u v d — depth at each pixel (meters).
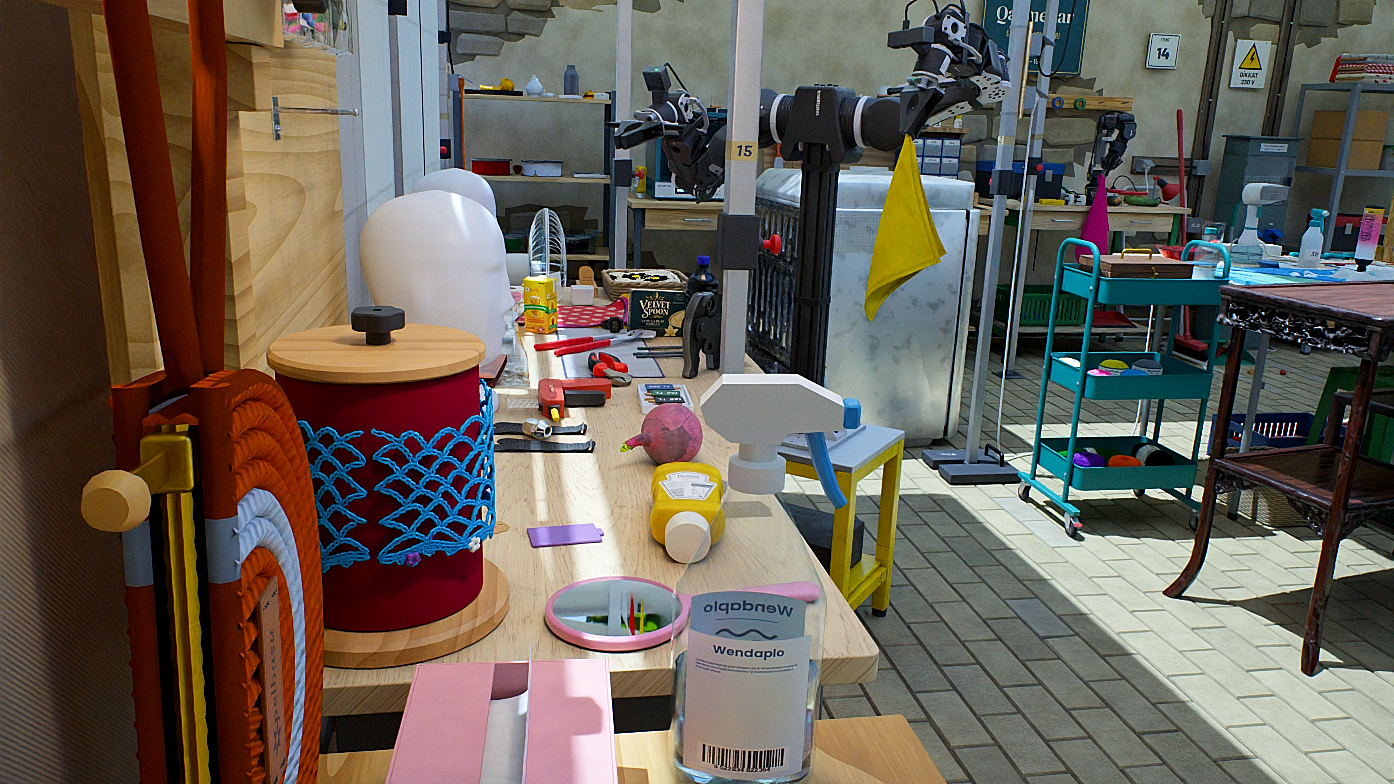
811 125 2.151
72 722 0.762
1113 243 5.727
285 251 1.031
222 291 0.249
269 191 0.965
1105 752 2.026
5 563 0.663
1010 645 2.422
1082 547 3.001
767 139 2.253
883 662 2.325
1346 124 5.435
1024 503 3.333
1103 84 5.640
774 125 2.200
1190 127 5.784
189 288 0.222
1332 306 2.252
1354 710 2.201
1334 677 2.332
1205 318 5.890
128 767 0.872
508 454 1.220
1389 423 3.176
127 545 0.223
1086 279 2.996
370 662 0.746
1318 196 6.027
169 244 0.214
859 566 2.460
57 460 0.741
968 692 2.216
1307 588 2.784
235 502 0.228
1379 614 2.648
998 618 2.556
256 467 0.250
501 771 0.549
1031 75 5.553
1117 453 3.302
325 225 1.256
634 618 0.816
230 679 0.231
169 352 0.225
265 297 0.945
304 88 1.136
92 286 0.806
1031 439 4.014
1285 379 5.147
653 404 1.439
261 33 0.467
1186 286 2.940
